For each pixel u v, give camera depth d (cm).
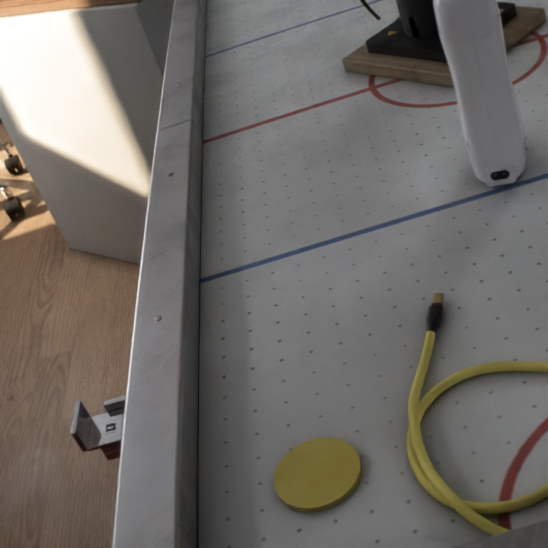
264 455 63.5
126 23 177.8
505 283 70.0
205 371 73.3
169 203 91.4
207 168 102.9
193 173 97.0
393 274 75.7
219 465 64.1
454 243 76.4
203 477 63.6
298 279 79.5
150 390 67.9
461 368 64.1
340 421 63.8
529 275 69.8
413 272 75.0
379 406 63.8
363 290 75.3
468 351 65.3
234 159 102.5
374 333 70.4
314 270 79.9
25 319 239.0
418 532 53.9
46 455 190.4
